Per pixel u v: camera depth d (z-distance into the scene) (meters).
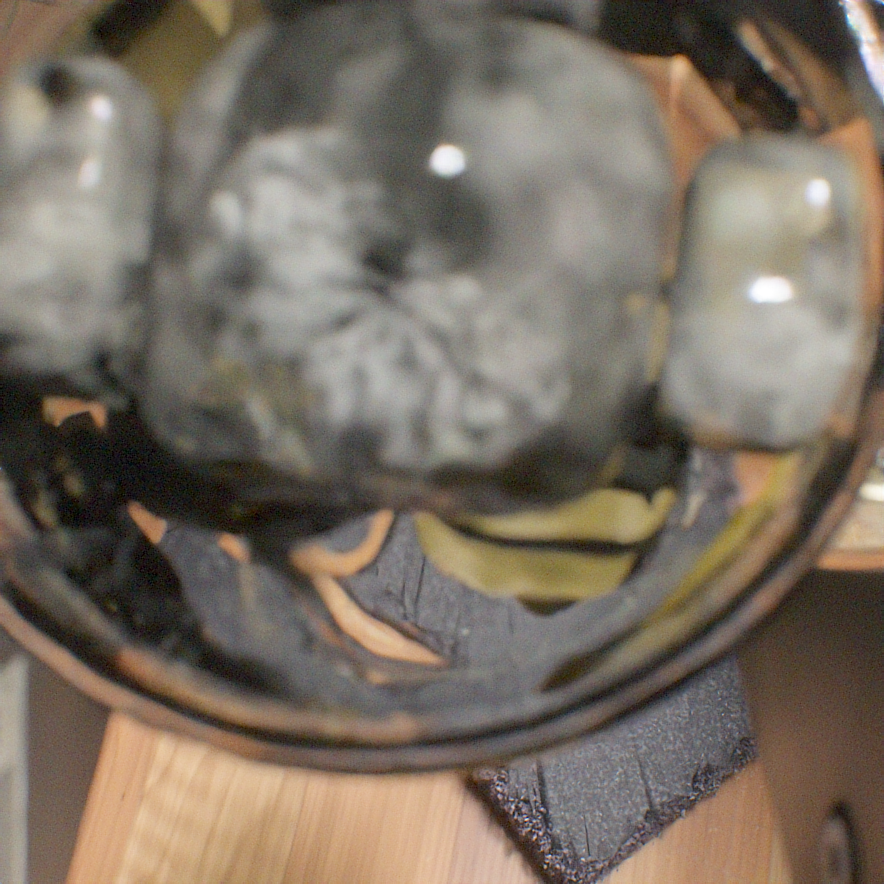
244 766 0.442
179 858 0.428
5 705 0.100
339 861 0.431
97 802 0.433
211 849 0.430
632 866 0.437
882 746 0.096
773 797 0.126
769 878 0.438
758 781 0.452
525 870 0.434
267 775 0.441
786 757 0.122
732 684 0.445
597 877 0.435
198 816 0.434
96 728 0.128
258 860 0.429
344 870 0.430
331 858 0.431
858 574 0.102
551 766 0.429
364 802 0.440
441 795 0.442
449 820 0.439
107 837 0.429
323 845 0.433
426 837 0.436
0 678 0.098
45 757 0.111
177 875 0.425
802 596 0.117
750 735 0.438
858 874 0.101
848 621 0.104
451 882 0.431
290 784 0.440
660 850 0.440
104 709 0.131
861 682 0.101
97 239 0.096
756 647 0.134
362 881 0.429
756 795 0.450
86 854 0.426
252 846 0.431
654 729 0.437
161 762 0.440
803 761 0.116
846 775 0.104
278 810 0.436
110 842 0.428
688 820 0.445
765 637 0.130
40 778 0.110
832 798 0.108
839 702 0.106
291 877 0.428
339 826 0.436
